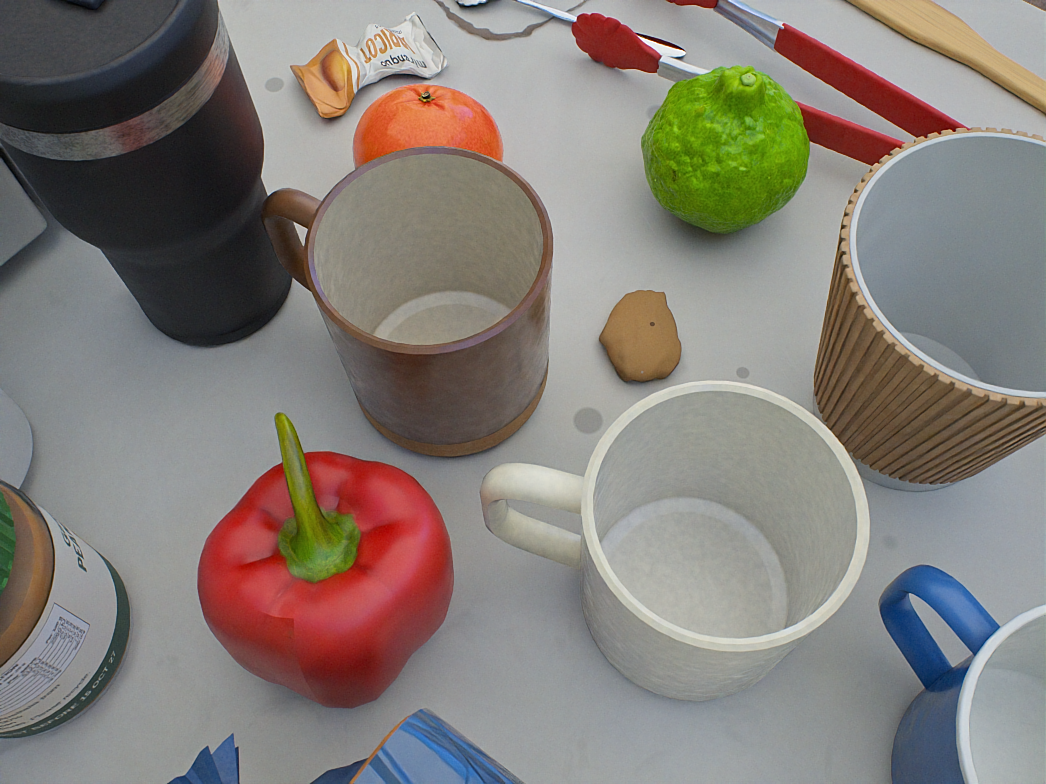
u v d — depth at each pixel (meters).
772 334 0.439
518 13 0.525
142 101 0.306
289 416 0.427
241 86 0.352
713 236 0.462
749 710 0.371
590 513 0.305
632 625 0.304
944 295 0.411
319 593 0.323
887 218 0.368
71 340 0.445
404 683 0.378
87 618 0.343
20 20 0.312
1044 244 0.368
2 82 0.294
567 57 0.511
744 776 0.361
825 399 0.390
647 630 0.297
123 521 0.408
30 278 0.460
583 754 0.366
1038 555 0.394
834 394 0.376
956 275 0.400
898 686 0.374
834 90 0.498
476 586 0.394
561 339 0.440
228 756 0.307
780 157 0.416
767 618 0.380
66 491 0.414
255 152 0.369
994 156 0.351
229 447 0.421
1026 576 0.391
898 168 0.345
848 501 0.311
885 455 0.376
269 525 0.343
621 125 0.491
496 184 0.370
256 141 0.370
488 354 0.342
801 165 0.425
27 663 0.318
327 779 0.284
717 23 0.519
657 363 0.423
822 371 0.384
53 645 0.326
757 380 0.430
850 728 0.368
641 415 0.321
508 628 0.386
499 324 0.333
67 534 0.345
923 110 0.462
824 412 0.397
